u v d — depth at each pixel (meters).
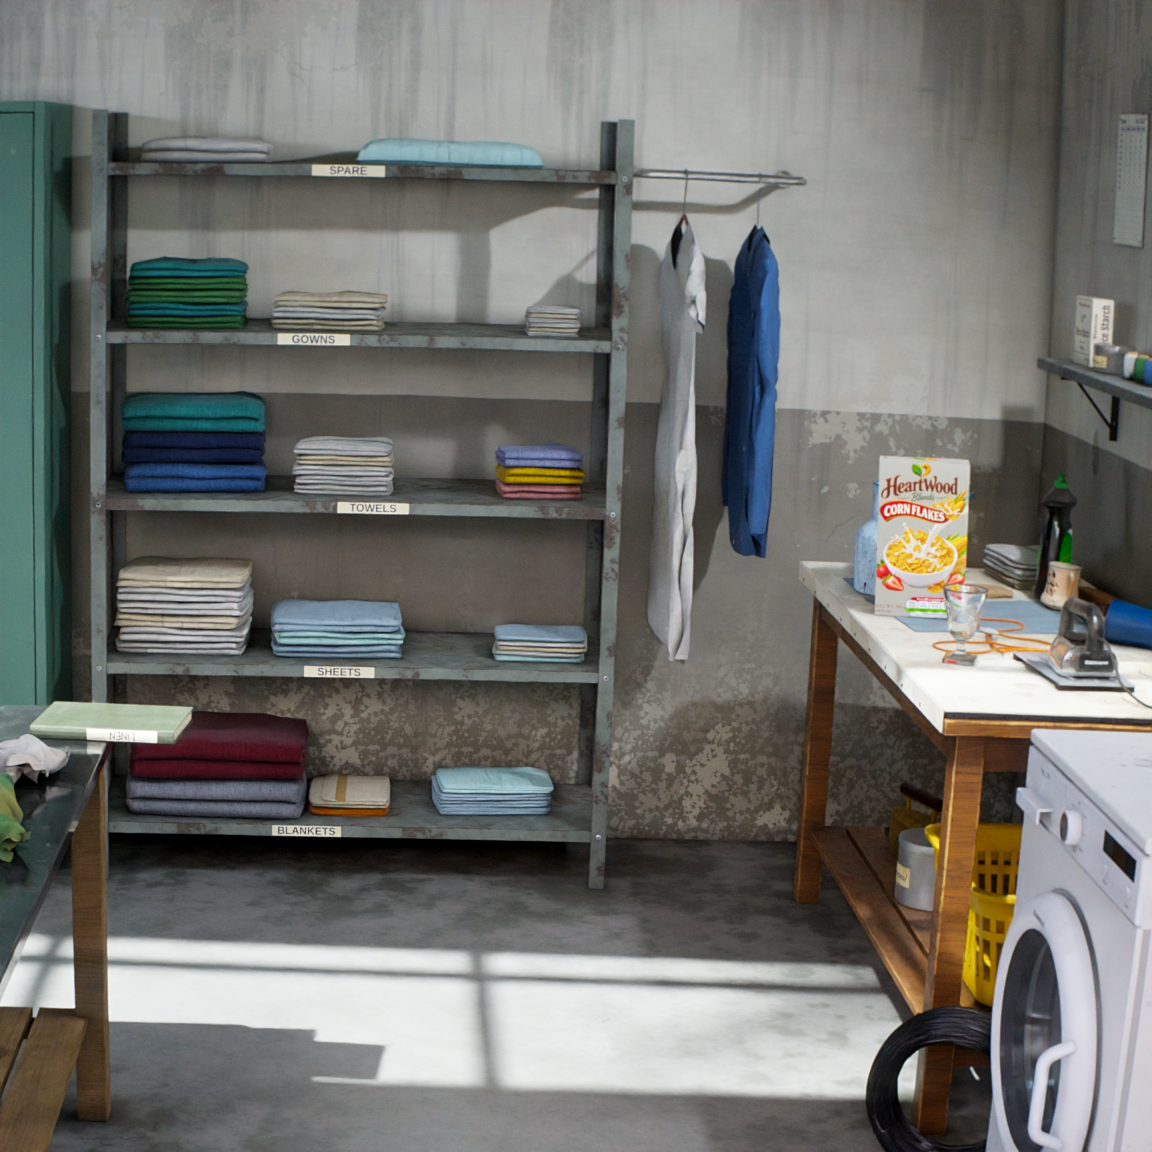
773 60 5.319
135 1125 4.142
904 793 5.183
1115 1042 3.101
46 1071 3.851
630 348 5.535
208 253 5.469
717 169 5.401
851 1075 4.424
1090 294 5.162
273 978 4.879
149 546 5.685
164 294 5.172
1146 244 4.742
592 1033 4.616
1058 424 5.451
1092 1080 3.169
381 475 5.310
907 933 4.676
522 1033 4.609
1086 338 4.872
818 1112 4.252
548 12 5.290
